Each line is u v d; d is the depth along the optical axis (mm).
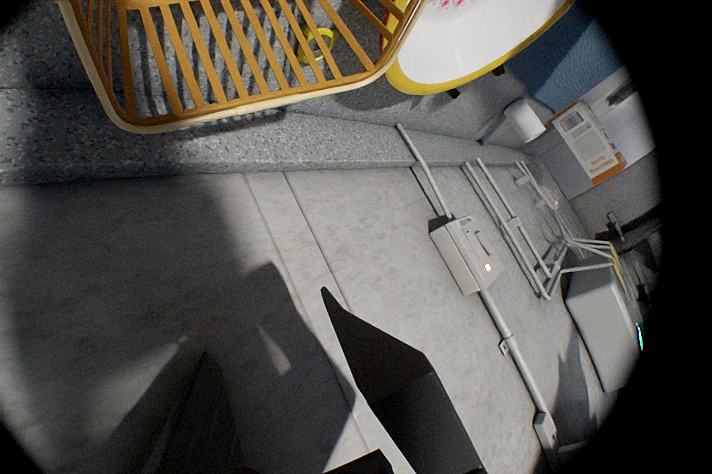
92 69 92
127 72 130
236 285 202
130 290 163
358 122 379
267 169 262
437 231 375
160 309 168
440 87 286
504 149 878
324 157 299
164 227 192
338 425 194
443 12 250
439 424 86
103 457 121
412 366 85
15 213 145
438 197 407
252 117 265
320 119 329
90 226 166
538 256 524
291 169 282
